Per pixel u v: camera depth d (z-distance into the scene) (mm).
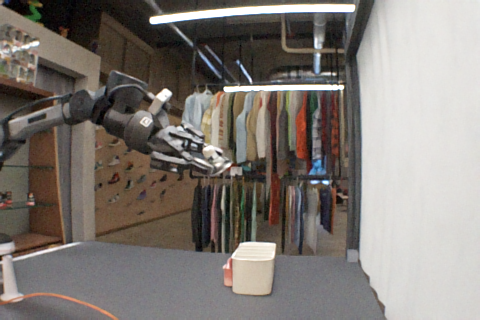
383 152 850
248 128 3954
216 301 813
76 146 4285
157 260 1196
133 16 6289
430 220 451
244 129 3987
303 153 3838
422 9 448
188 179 10041
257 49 8366
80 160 4265
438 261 413
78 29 4886
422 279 459
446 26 381
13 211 2980
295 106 3930
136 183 6941
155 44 6797
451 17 353
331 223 3873
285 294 865
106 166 5833
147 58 6575
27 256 1083
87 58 4236
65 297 742
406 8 545
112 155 6031
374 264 881
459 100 362
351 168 1225
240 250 1002
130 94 641
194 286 926
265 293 864
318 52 5632
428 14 429
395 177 688
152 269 1076
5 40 2460
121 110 643
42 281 839
